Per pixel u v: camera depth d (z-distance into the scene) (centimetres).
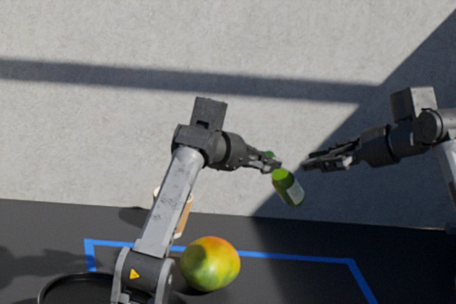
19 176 252.1
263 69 237.8
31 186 253.3
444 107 240.7
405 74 237.3
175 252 234.7
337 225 253.4
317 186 251.0
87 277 197.9
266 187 251.5
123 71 239.0
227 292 219.6
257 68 237.7
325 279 227.7
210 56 236.7
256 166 178.5
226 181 251.1
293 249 240.0
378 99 240.3
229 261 214.8
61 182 252.5
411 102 165.4
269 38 234.3
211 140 161.0
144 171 250.5
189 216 252.5
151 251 148.2
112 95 241.8
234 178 250.7
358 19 231.7
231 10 231.6
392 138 168.2
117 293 149.3
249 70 238.0
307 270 231.0
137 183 252.1
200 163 160.0
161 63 237.8
